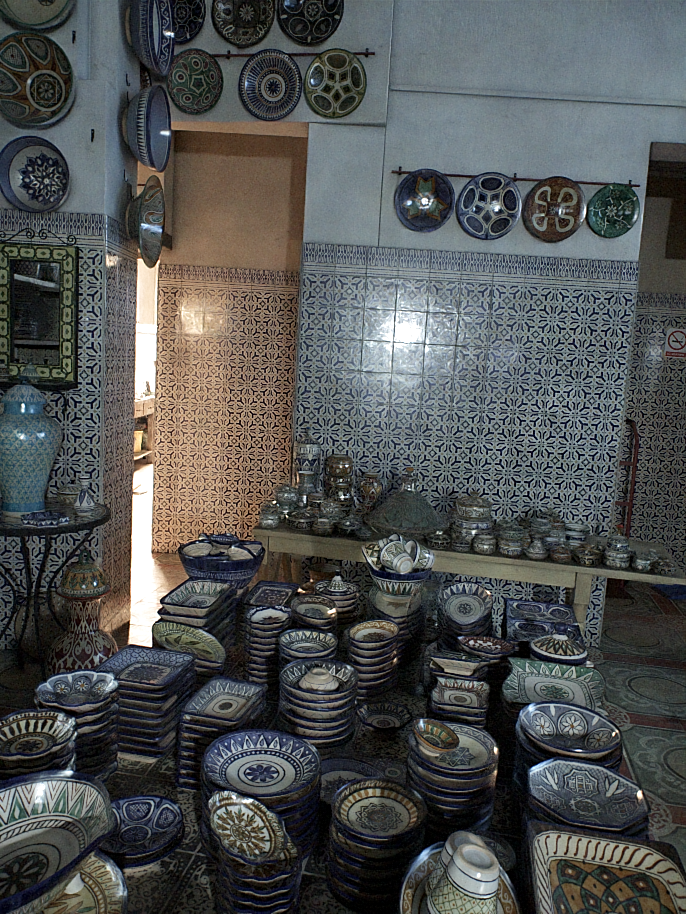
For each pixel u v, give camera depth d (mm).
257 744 1063
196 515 4991
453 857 700
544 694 1295
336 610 1620
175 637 1455
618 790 976
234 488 4965
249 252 4773
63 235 3082
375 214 3507
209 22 3486
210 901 928
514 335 3566
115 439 3362
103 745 1149
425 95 3436
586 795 976
